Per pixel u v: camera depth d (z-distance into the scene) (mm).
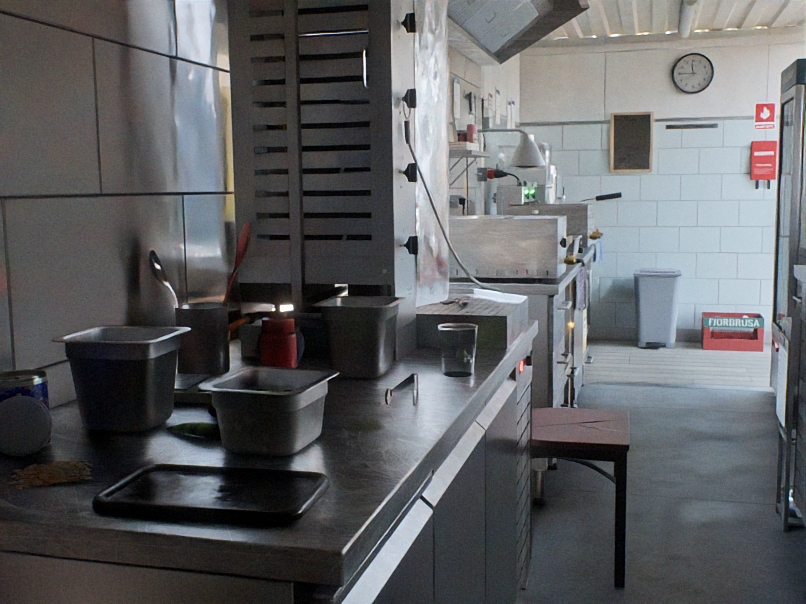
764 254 6929
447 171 2281
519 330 2324
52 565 1056
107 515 1075
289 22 1857
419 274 2181
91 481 1201
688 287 7102
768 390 5442
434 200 2220
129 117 1858
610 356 6594
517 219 3460
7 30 1503
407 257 2076
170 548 1012
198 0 2129
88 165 1727
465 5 4208
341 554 960
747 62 6794
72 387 1693
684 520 3363
